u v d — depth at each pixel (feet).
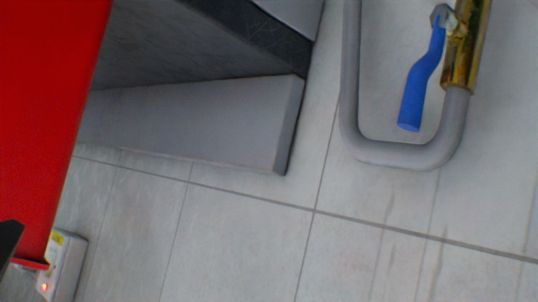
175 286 2.264
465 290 1.264
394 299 1.410
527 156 1.228
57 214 3.664
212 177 2.249
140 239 2.618
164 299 2.307
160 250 2.438
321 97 1.836
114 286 2.712
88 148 3.509
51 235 3.231
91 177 3.338
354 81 1.565
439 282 1.322
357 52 1.596
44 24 1.525
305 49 1.894
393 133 1.551
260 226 1.920
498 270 1.215
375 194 1.547
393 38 1.643
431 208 1.391
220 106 2.201
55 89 1.543
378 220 1.515
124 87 3.089
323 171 1.738
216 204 2.175
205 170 2.306
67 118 1.561
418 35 1.569
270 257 1.836
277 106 1.897
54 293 3.019
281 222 1.837
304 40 1.891
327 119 1.785
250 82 2.071
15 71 1.490
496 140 1.297
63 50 1.552
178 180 2.469
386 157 1.399
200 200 2.278
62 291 3.038
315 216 1.715
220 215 2.134
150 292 2.415
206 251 2.148
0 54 1.471
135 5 1.777
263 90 1.989
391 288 1.426
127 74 2.767
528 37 1.299
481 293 1.233
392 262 1.444
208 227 2.179
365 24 1.755
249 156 1.955
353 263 1.547
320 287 1.623
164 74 2.508
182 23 1.786
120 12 1.894
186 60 2.173
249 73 2.051
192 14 1.680
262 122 1.944
